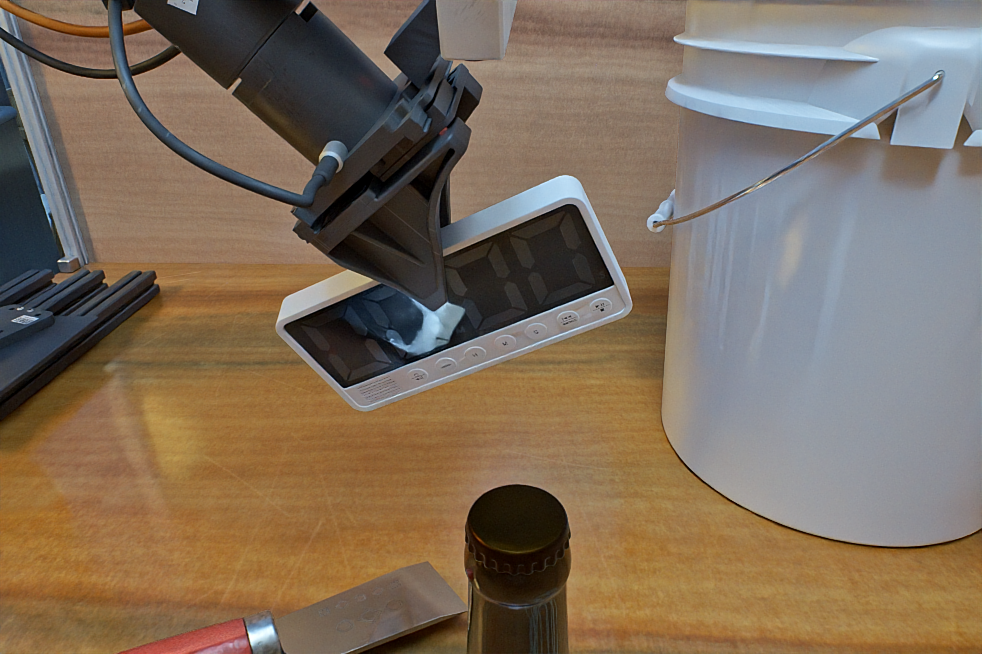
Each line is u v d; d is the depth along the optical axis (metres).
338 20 0.781
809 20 0.332
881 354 0.379
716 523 0.468
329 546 0.455
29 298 0.805
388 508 0.487
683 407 0.508
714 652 0.378
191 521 0.478
